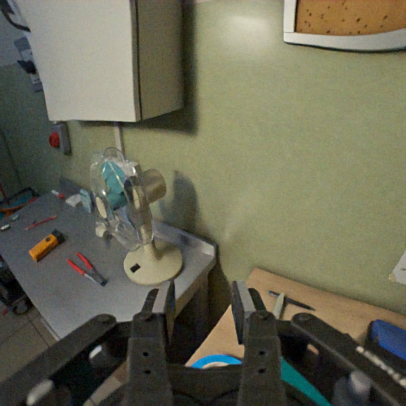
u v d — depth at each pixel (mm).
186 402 51
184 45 447
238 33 378
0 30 812
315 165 438
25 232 763
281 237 561
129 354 64
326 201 458
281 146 459
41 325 1117
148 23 345
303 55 341
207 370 66
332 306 507
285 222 536
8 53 876
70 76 465
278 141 457
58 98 536
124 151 713
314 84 361
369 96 313
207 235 693
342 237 471
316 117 392
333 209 457
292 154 454
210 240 696
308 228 510
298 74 367
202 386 57
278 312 499
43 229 787
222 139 522
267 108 435
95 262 664
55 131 845
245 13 346
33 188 1583
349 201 428
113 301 550
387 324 397
